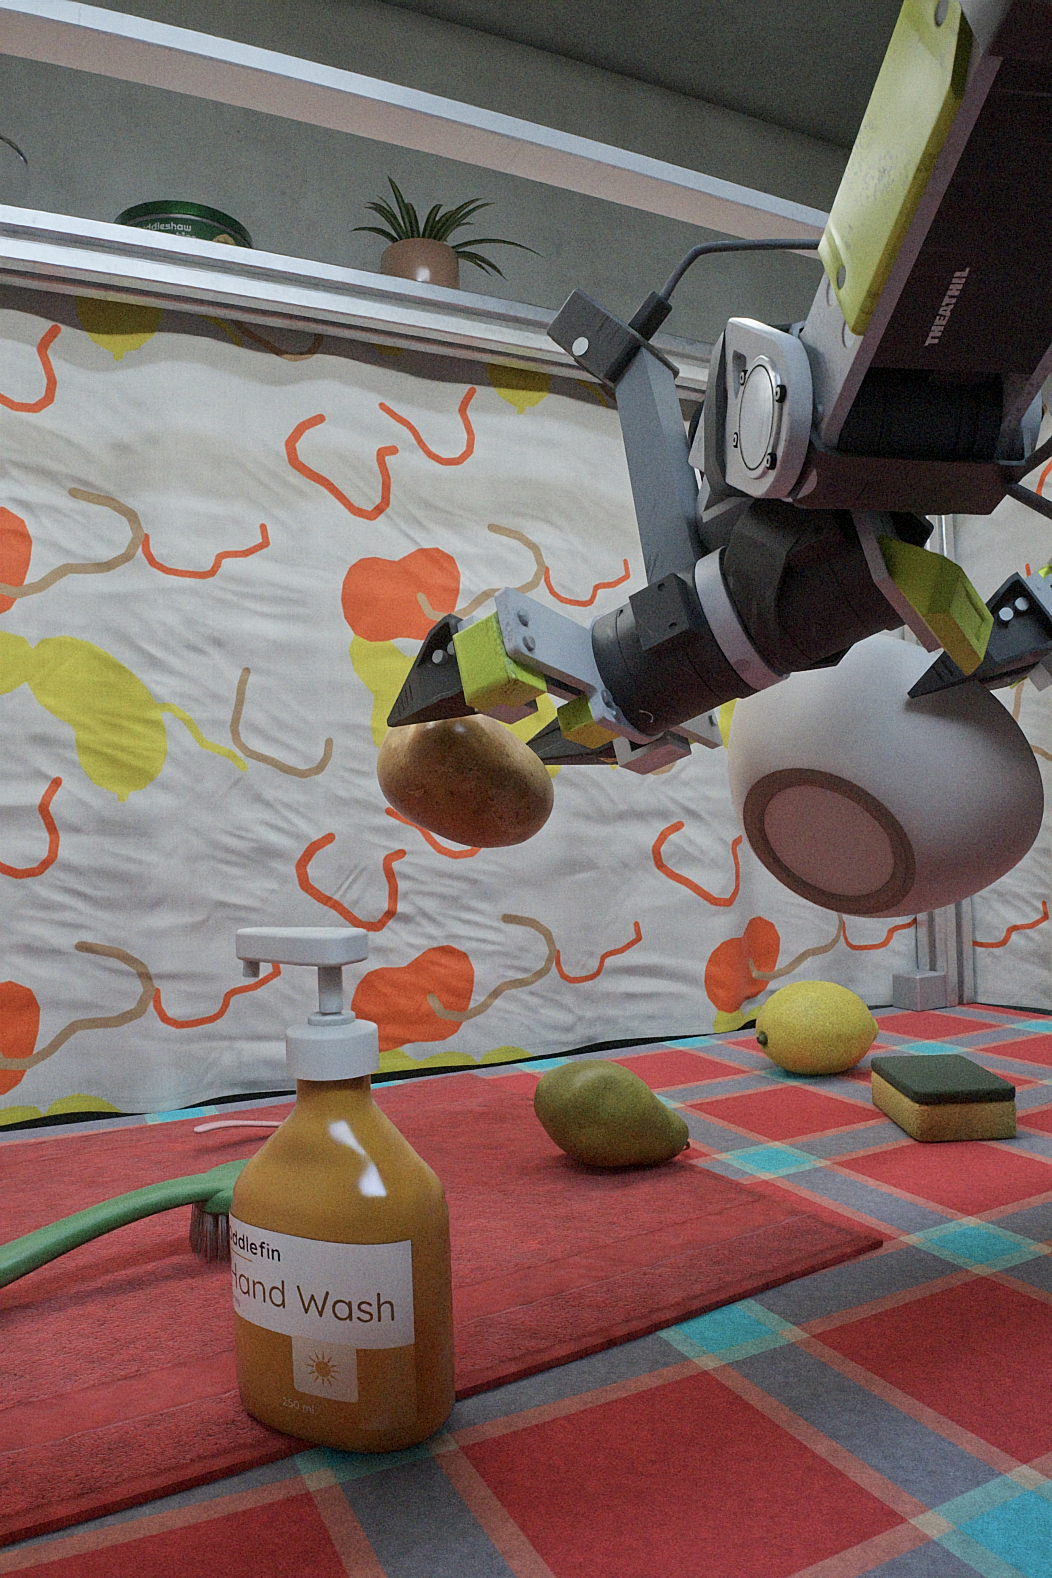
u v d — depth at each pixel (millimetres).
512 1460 317
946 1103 614
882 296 253
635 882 956
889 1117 665
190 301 755
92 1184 576
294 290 765
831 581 355
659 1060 858
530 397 912
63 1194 559
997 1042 870
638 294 1806
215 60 558
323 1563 271
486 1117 695
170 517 768
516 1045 882
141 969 744
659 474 409
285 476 817
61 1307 422
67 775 750
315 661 813
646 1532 281
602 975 941
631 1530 282
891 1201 523
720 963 964
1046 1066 781
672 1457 316
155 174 1463
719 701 401
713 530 397
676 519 405
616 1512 290
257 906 798
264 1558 273
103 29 531
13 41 531
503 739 456
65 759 750
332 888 812
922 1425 325
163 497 768
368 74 1607
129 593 762
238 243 1328
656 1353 381
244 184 1517
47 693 741
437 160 1652
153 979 744
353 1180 322
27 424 732
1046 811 1000
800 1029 761
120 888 751
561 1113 563
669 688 395
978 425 292
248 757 799
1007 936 1034
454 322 822
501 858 882
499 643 364
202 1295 433
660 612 380
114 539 765
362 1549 277
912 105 225
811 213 746
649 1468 310
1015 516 1025
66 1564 270
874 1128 648
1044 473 984
